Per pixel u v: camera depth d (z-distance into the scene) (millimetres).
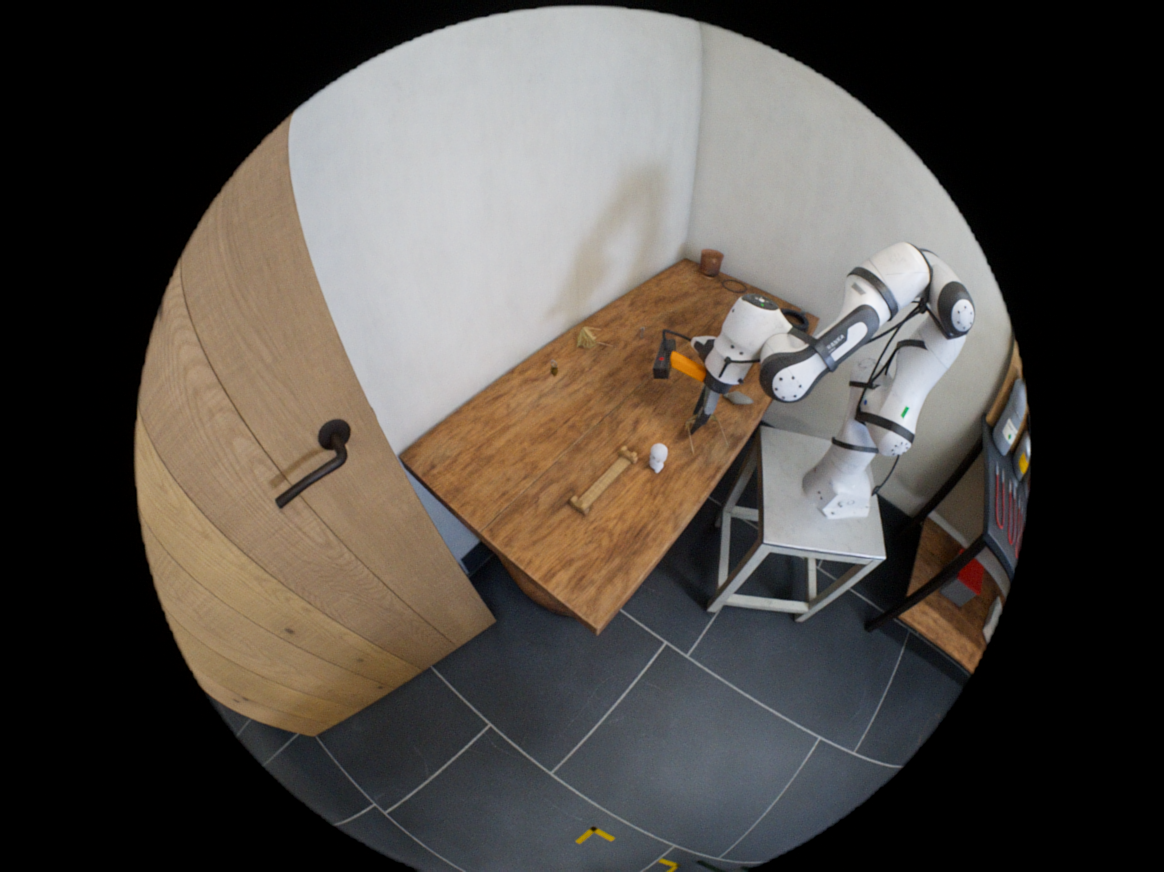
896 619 1271
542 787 996
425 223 645
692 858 769
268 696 700
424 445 916
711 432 939
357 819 781
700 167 1199
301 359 415
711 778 994
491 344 976
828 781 890
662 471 872
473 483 853
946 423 1098
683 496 833
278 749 896
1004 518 649
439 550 866
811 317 1278
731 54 732
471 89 506
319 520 579
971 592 954
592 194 936
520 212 803
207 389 328
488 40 419
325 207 470
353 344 669
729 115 971
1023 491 688
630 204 1077
